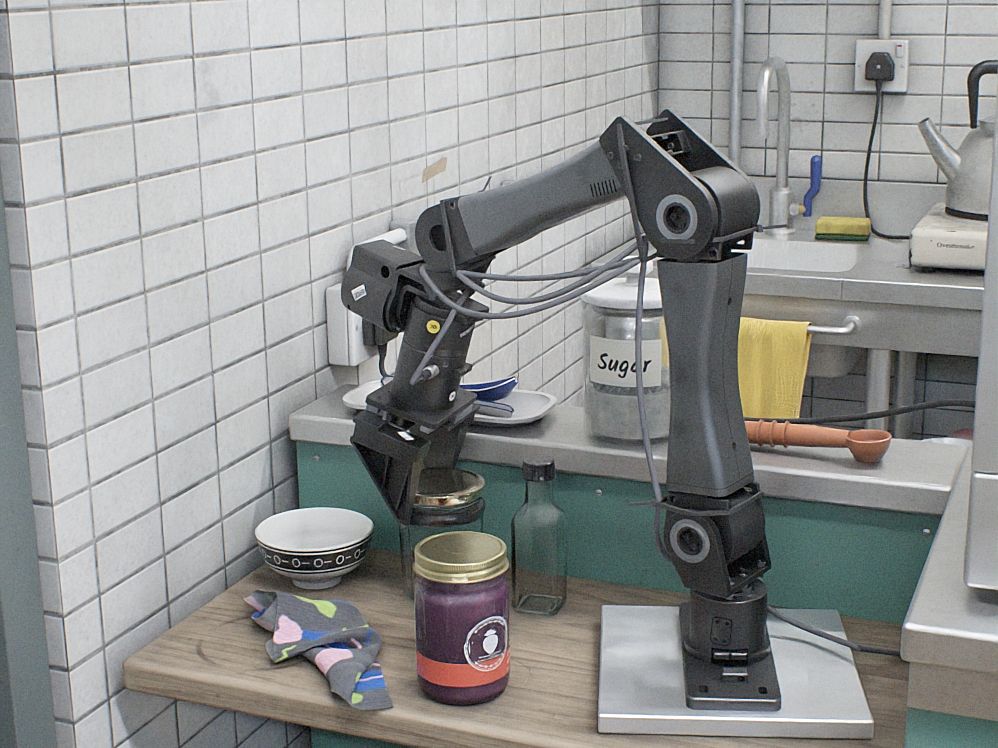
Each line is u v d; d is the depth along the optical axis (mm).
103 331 1314
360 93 1712
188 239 1422
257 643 1382
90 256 1288
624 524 1490
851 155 2674
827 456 1431
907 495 1360
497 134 2093
